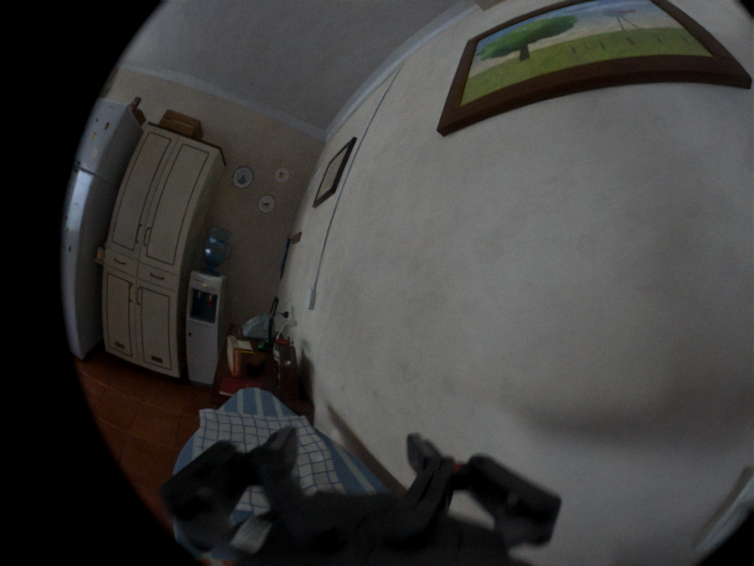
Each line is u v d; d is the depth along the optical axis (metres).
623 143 0.187
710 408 0.074
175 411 0.434
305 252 1.049
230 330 0.829
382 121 0.753
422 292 0.349
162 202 0.617
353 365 0.448
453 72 0.498
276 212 1.696
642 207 0.168
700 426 0.074
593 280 0.192
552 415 0.180
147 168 0.427
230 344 0.528
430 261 0.354
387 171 0.558
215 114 0.987
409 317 0.356
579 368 0.179
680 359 0.115
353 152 0.898
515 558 0.109
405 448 0.291
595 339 0.177
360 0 0.562
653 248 0.155
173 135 0.555
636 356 0.146
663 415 0.107
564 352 0.194
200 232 1.108
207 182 0.955
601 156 0.205
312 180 1.679
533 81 0.266
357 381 0.424
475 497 0.070
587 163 0.217
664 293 0.141
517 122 0.301
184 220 0.803
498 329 0.249
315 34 0.743
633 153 0.178
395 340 0.366
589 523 0.094
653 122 0.159
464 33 0.572
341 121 1.652
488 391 0.235
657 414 0.112
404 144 0.539
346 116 1.569
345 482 0.233
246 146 1.348
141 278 0.490
